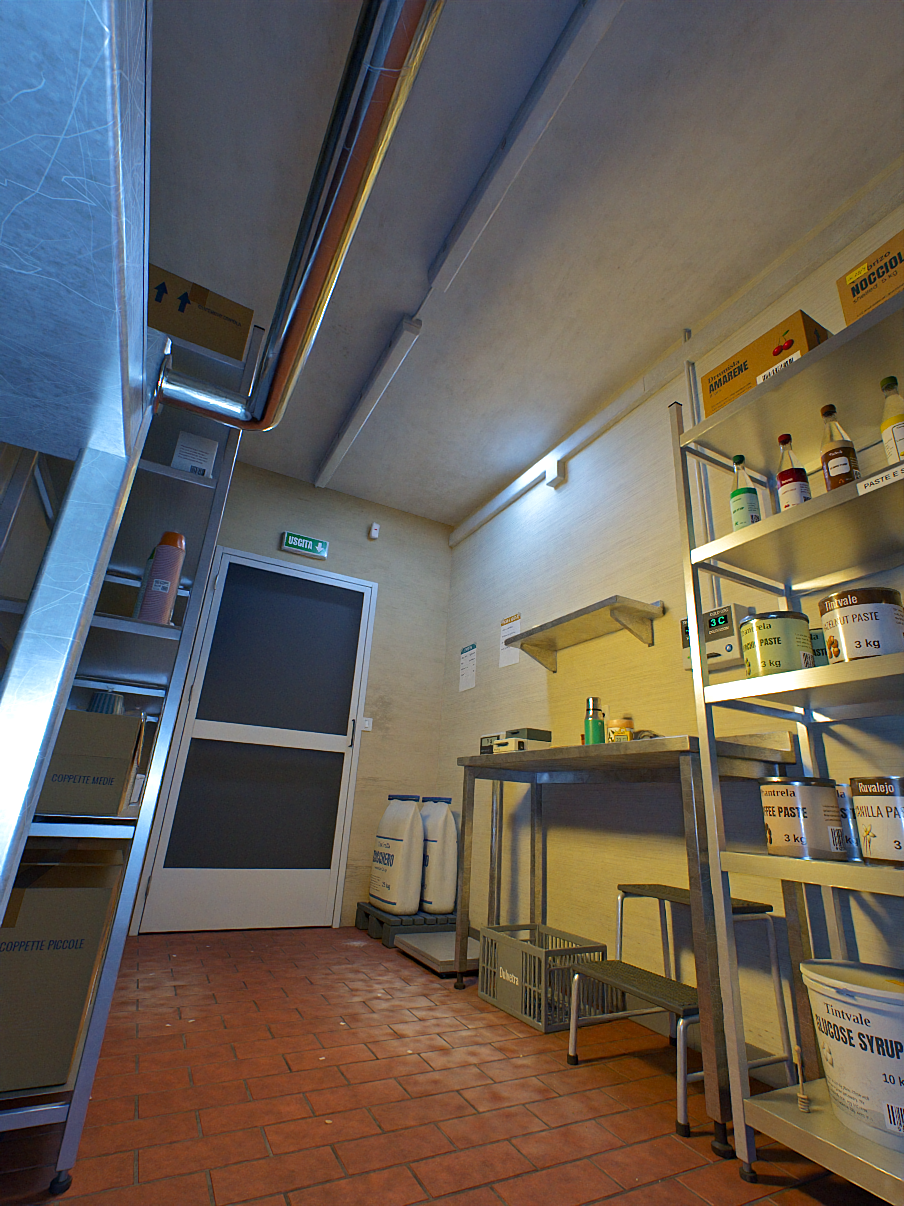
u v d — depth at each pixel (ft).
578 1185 3.604
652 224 6.809
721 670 6.558
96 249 0.602
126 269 0.637
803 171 6.159
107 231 0.582
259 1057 5.107
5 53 0.443
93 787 4.107
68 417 0.882
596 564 9.007
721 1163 3.928
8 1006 3.508
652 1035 6.179
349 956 8.575
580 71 5.221
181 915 9.376
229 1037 5.474
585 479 9.768
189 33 5.339
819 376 4.911
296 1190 3.408
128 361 0.773
